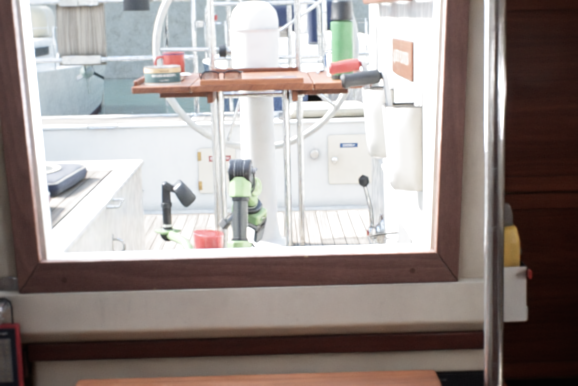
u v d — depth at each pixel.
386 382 1.859
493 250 1.740
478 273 2.004
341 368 2.027
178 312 1.974
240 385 1.861
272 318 1.979
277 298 1.975
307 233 4.668
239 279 1.975
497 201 1.727
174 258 1.968
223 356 2.019
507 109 3.372
